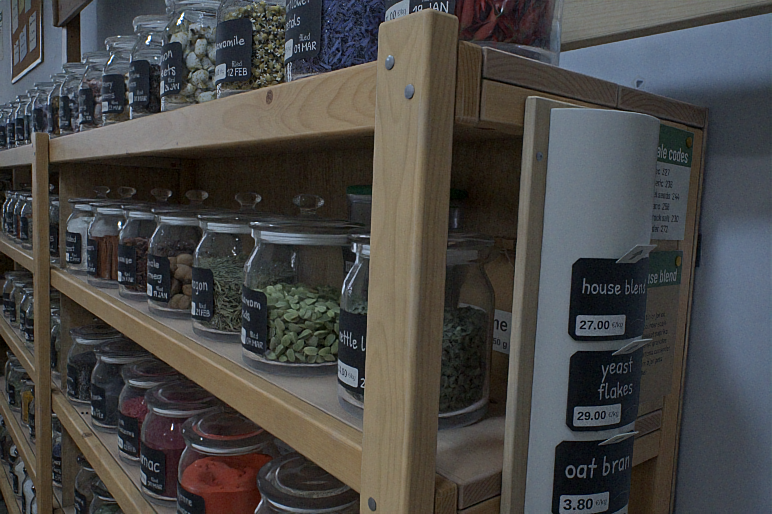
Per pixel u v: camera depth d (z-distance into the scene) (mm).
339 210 955
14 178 2178
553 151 374
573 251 377
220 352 651
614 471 399
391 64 341
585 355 382
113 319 886
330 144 847
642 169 384
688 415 571
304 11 504
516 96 367
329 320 576
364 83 403
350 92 415
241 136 546
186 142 648
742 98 528
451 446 427
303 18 505
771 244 513
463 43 336
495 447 429
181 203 1395
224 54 612
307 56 504
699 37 554
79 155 1018
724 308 544
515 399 383
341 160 947
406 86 332
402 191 338
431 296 339
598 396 386
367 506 372
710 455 557
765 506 522
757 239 521
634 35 478
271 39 599
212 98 722
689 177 511
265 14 601
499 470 394
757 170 520
